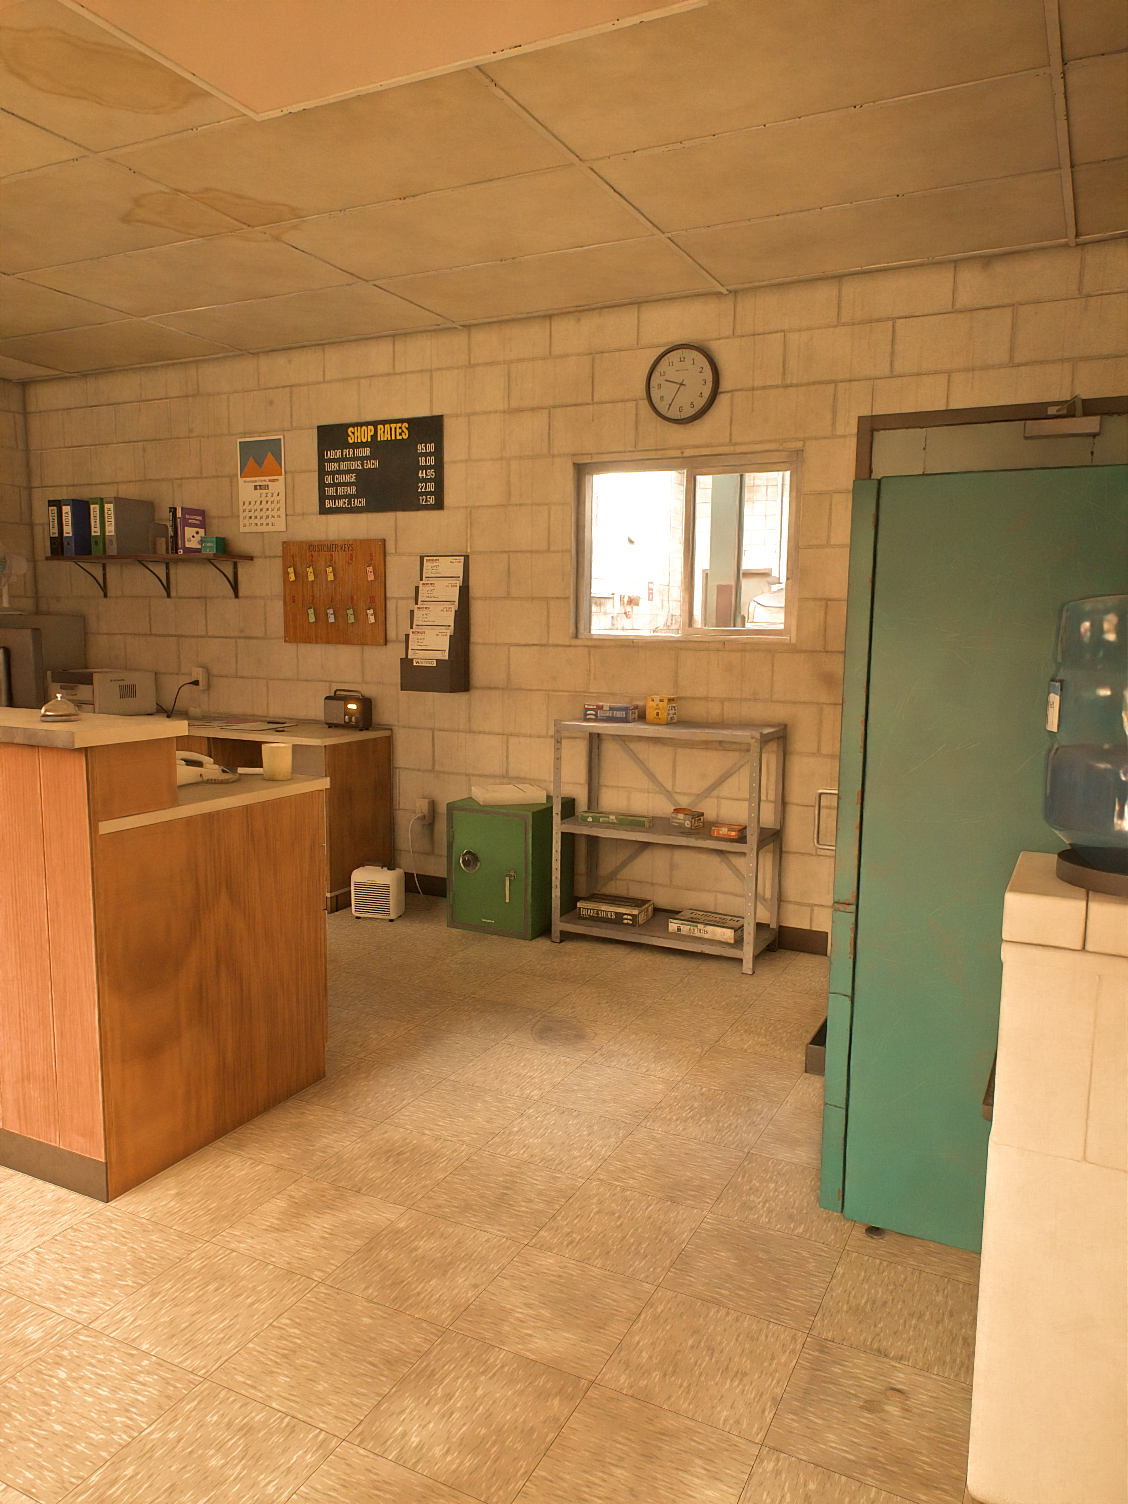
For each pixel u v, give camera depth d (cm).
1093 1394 151.5
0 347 516.8
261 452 525.1
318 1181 251.7
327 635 518.6
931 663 208.4
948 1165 218.3
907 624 209.5
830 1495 163.6
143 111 272.7
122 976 240.4
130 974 242.4
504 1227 233.6
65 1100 243.8
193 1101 262.7
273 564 530.9
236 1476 165.8
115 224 351.5
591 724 421.1
